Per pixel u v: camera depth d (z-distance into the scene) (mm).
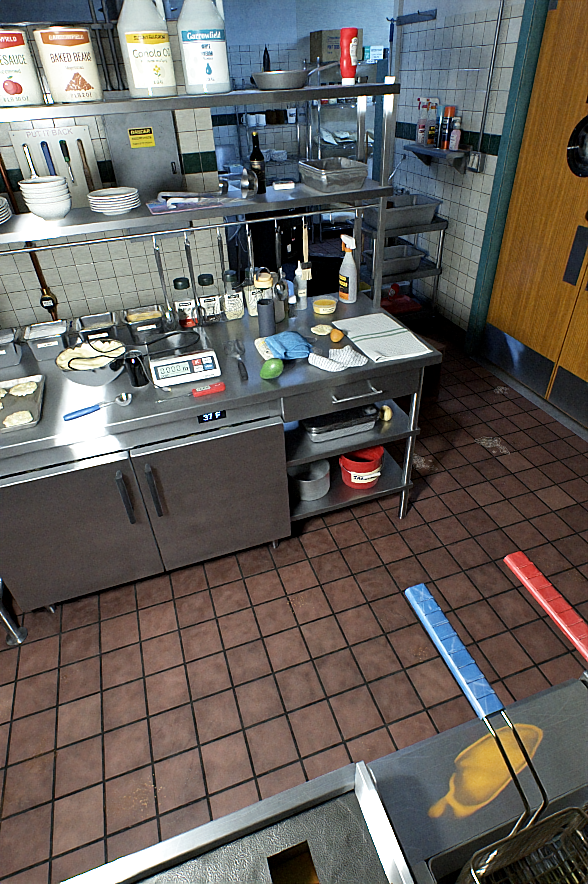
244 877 674
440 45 3278
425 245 3968
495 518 2398
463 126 3247
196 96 1537
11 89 1438
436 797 729
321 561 2236
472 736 792
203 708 1741
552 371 3073
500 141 2953
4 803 1537
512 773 552
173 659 1892
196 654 1904
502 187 3030
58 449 1619
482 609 2005
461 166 3307
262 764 1592
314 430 2002
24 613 2085
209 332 2069
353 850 692
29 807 1526
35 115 1432
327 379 1724
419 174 3826
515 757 765
